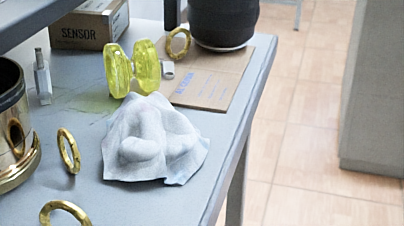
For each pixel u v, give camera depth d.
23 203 0.392
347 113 1.594
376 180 1.672
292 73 2.372
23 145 0.405
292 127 1.951
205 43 0.634
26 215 0.381
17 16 0.338
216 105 0.526
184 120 0.432
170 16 0.706
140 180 0.405
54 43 0.652
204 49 0.654
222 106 0.524
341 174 1.696
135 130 0.419
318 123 1.982
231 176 0.466
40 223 0.373
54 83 0.570
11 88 0.380
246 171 0.807
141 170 0.408
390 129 1.583
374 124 1.589
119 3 0.668
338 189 1.626
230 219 0.847
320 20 3.023
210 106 0.523
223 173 0.433
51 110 0.518
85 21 0.633
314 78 2.331
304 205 1.554
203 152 0.437
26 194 0.402
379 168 1.671
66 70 0.600
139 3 2.193
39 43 0.670
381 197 1.596
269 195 1.592
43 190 0.407
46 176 0.422
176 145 0.418
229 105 0.532
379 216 1.518
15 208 0.387
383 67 1.498
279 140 1.869
